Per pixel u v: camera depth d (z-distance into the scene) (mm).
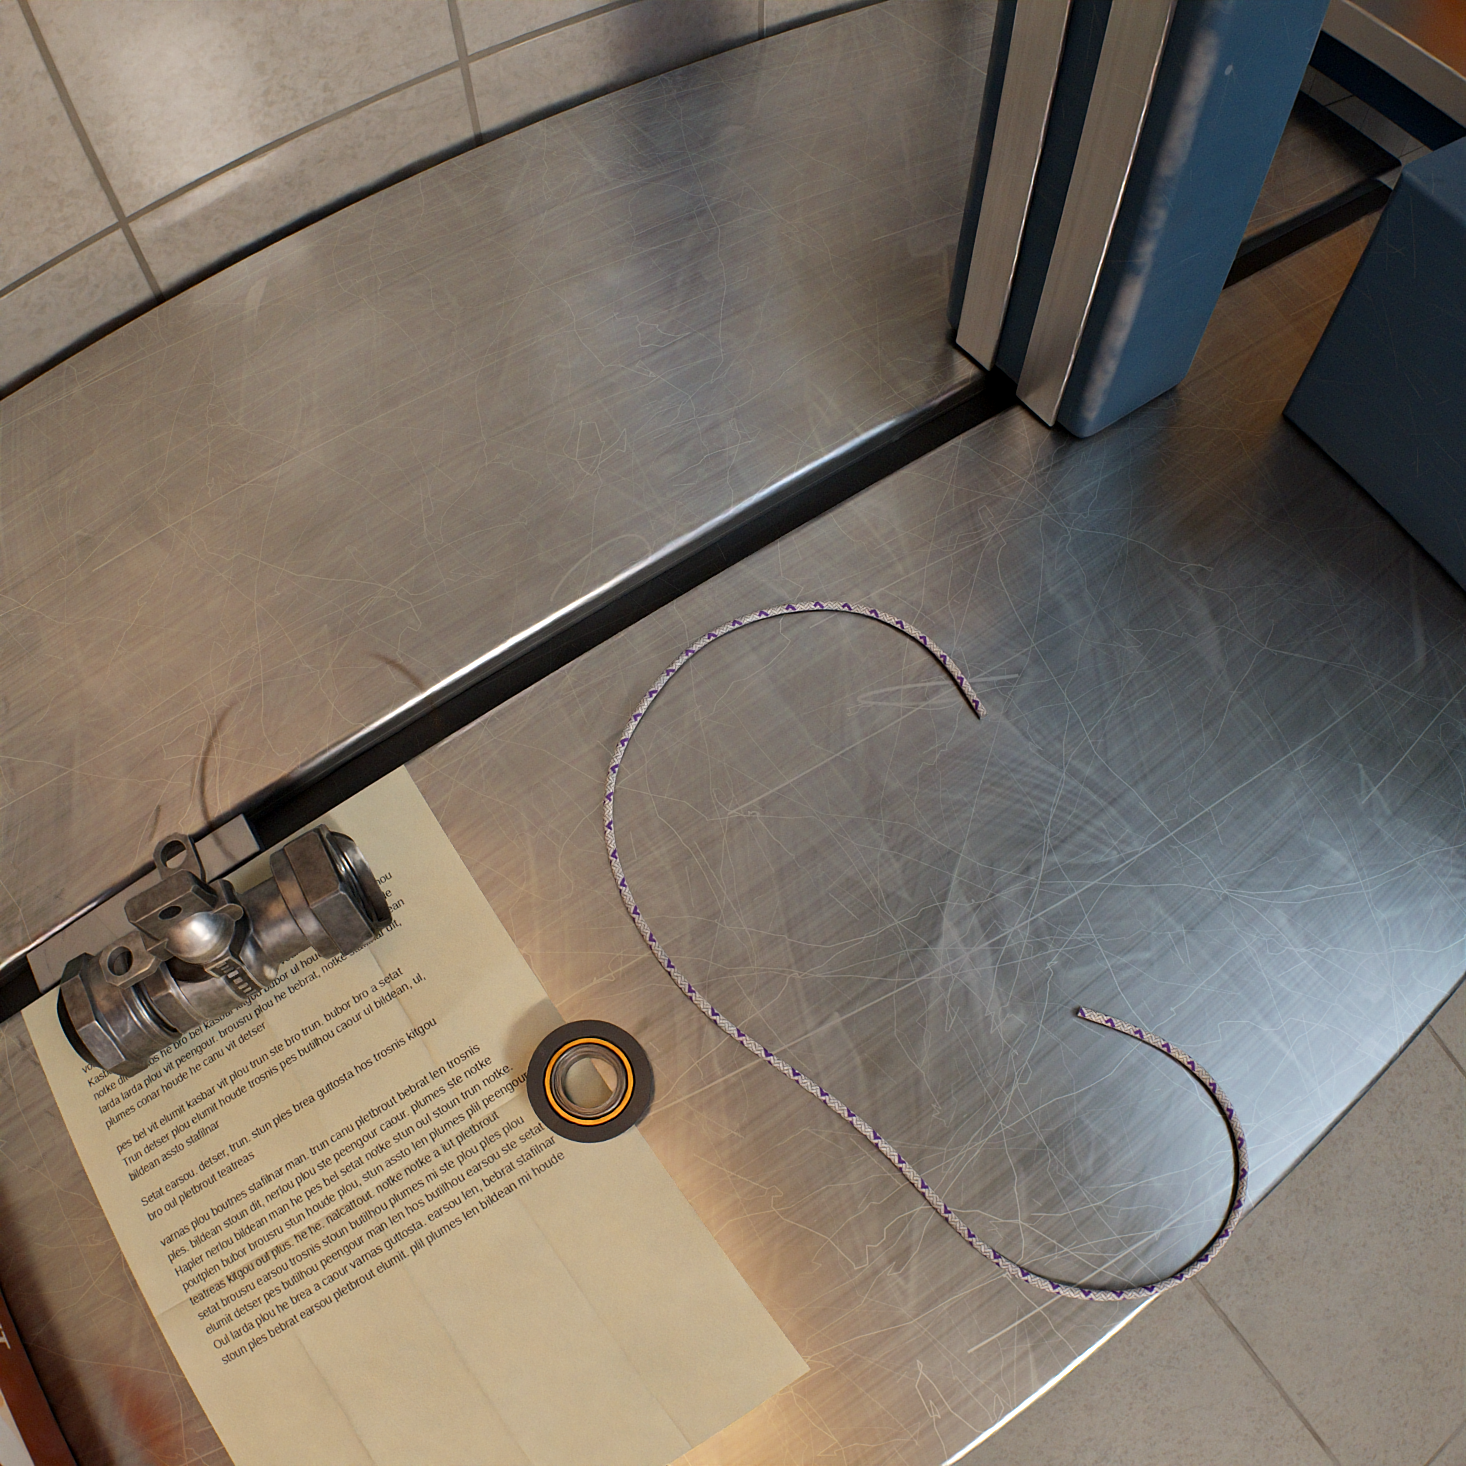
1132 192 335
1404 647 398
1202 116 299
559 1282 306
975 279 431
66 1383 286
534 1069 329
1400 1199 991
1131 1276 302
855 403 455
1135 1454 897
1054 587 412
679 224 511
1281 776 375
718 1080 334
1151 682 393
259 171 512
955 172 530
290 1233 312
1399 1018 333
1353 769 375
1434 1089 1042
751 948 353
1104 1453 901
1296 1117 320
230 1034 341
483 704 408
